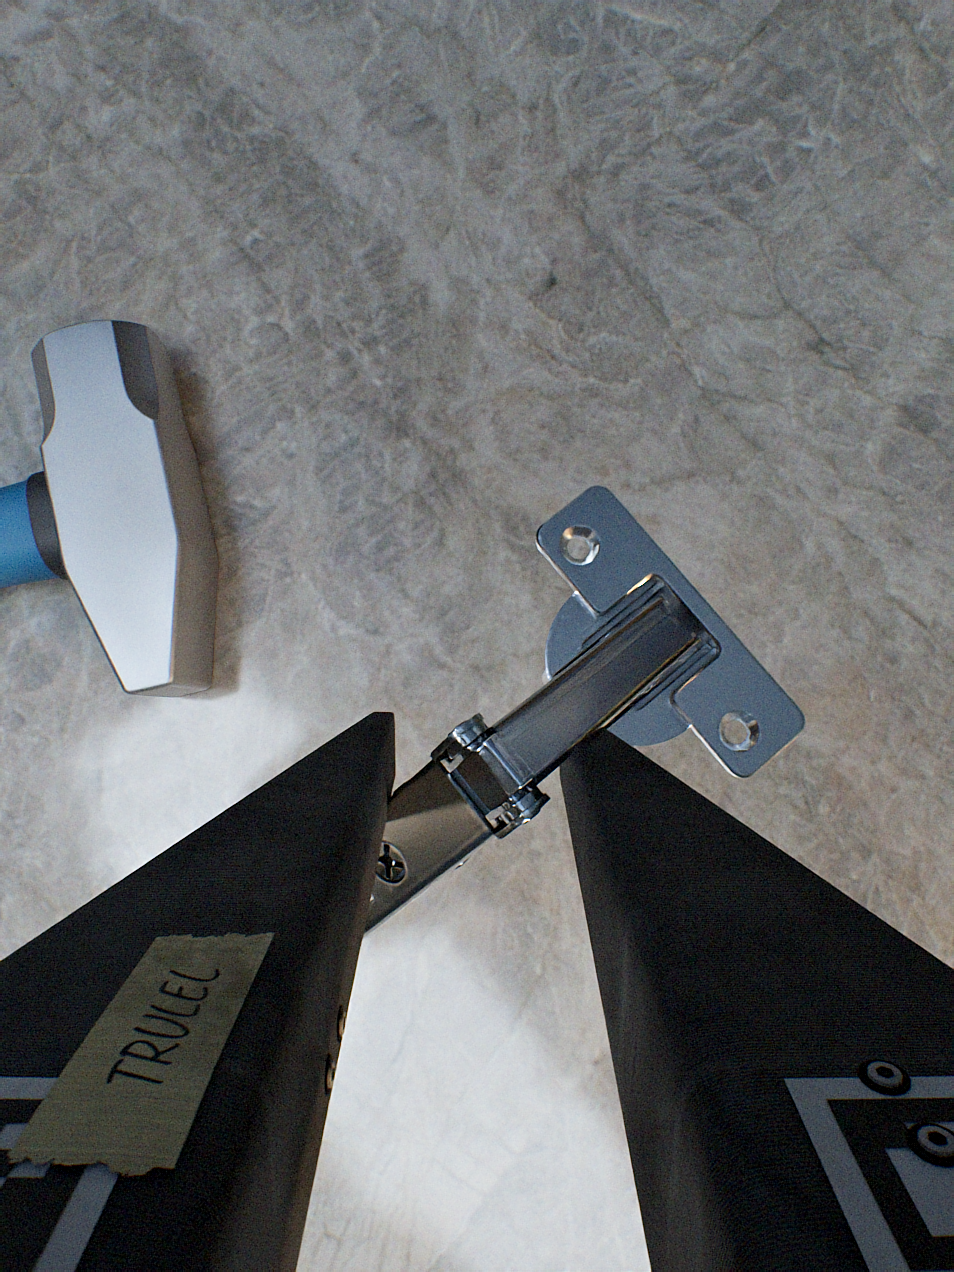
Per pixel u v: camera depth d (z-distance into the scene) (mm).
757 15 329
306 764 139
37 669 303
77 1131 60
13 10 325
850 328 319
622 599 187
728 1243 56
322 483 311
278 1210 72
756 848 109
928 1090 65
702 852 107
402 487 311
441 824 152
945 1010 75
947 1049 70
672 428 314
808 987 79
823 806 303
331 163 321
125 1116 62
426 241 319
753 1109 64
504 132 323
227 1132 62
